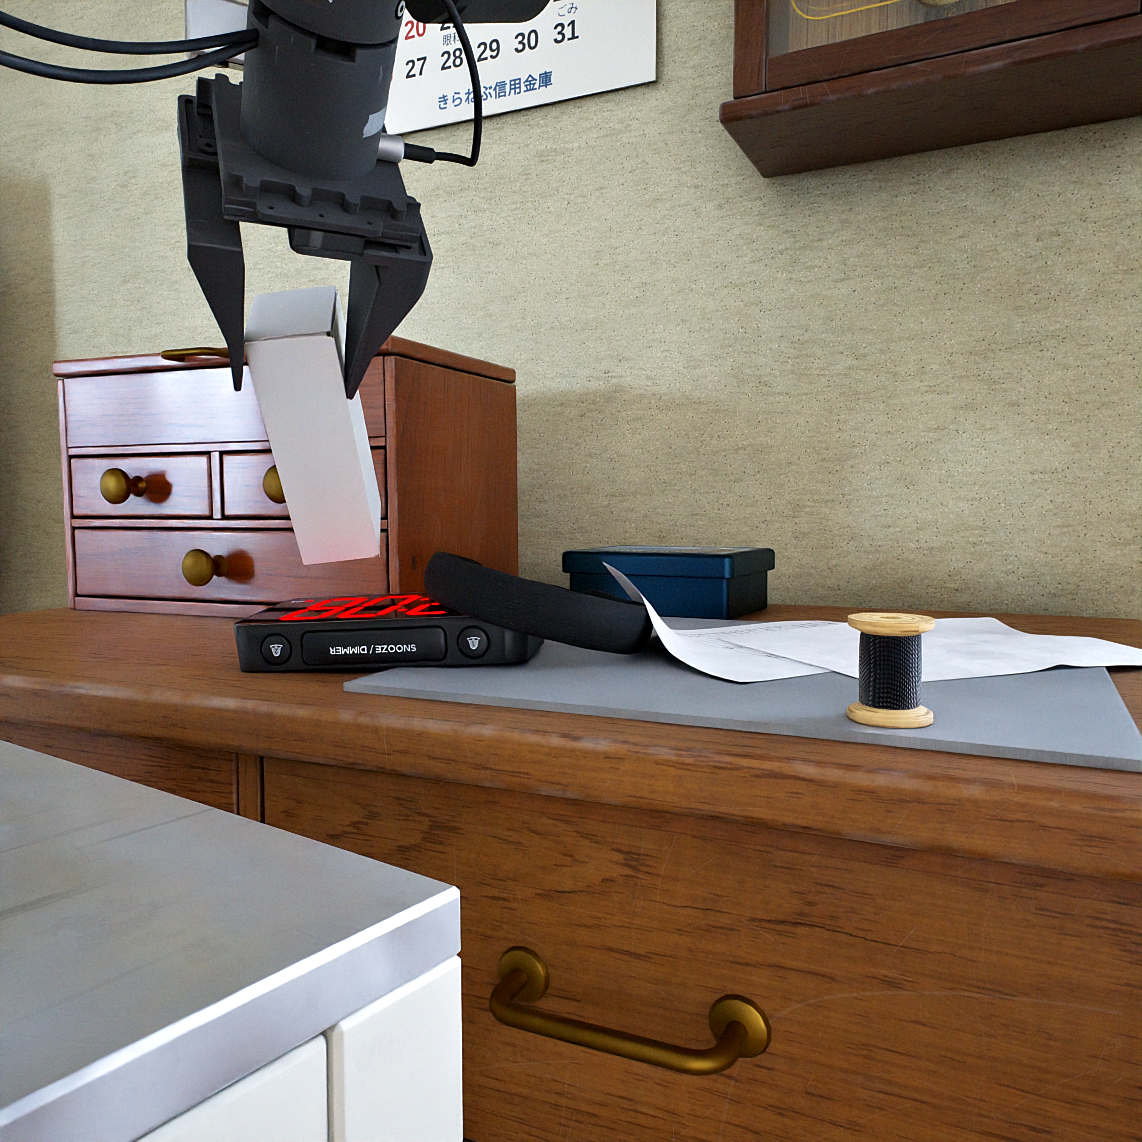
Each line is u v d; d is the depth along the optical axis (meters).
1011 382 0.740
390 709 0.408
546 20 0.878
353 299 0.459
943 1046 0.326
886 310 0.775
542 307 0.906
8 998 0.173
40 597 1.240
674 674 0.460
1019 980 0.314
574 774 0.360
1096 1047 0.306
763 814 0.330
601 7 0.855
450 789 0.404
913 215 0.762
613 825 0.373
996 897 0.315
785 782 0.326
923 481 0.772
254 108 0.383
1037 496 0.738
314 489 0.500
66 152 1.161
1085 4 0.593
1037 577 0.742
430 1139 0.212
